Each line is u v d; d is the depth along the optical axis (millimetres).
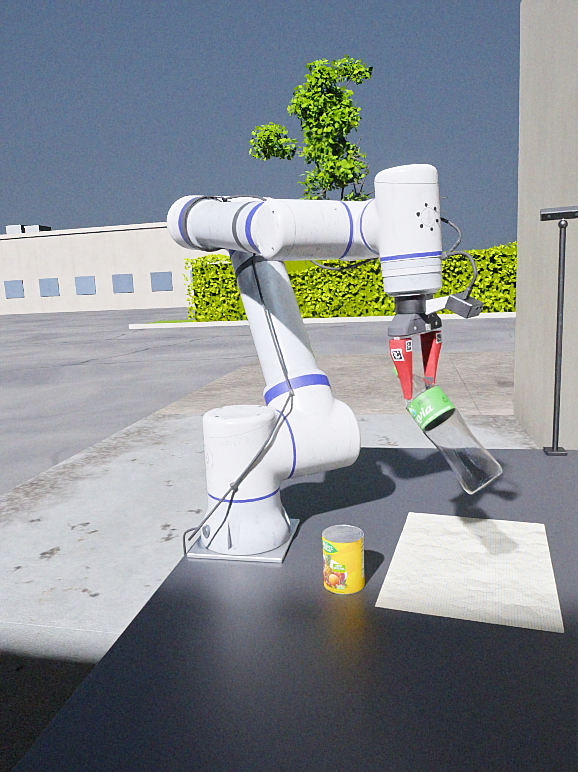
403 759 670
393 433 5129
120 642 923
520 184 5126
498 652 855
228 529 1197
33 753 701
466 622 935
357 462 1793
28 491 4032
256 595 1048
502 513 1358
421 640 894
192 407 6644
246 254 1423
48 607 2516
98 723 748
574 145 3461
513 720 721
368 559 1165
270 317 1360
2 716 1862
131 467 4484
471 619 941
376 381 7798
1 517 3574
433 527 1299
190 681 824
